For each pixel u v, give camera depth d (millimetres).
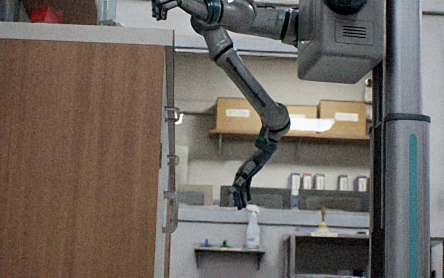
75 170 2203
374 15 2456
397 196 2411
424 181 2426
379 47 2441
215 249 5844
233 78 2714
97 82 2244
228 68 2708
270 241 6018
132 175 2207
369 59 2445
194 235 6004
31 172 2198
